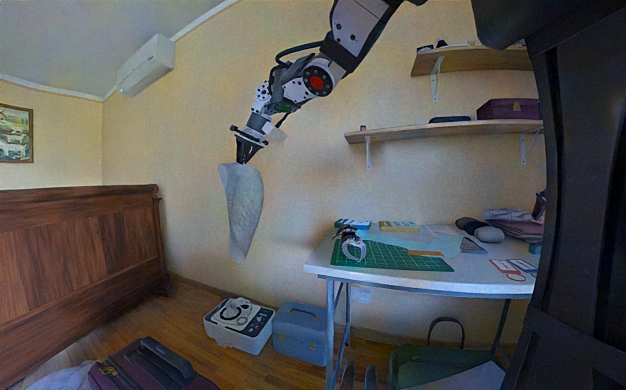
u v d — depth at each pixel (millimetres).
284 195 1120
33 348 518
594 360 90
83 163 2172
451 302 784
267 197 1172
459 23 668
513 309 658
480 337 723
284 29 1038
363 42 197
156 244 1379
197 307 1282
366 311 961
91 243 896
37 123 1531
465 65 651
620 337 87
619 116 80
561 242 108
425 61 664
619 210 84
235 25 1192
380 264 441
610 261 87
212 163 1357
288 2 1012
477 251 448
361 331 966
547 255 121
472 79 686
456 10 661
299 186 1074
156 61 1377
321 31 948
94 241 916
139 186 1228
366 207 928
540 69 110
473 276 343
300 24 994
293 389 701
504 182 670
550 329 107
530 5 88
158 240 1380
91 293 843
